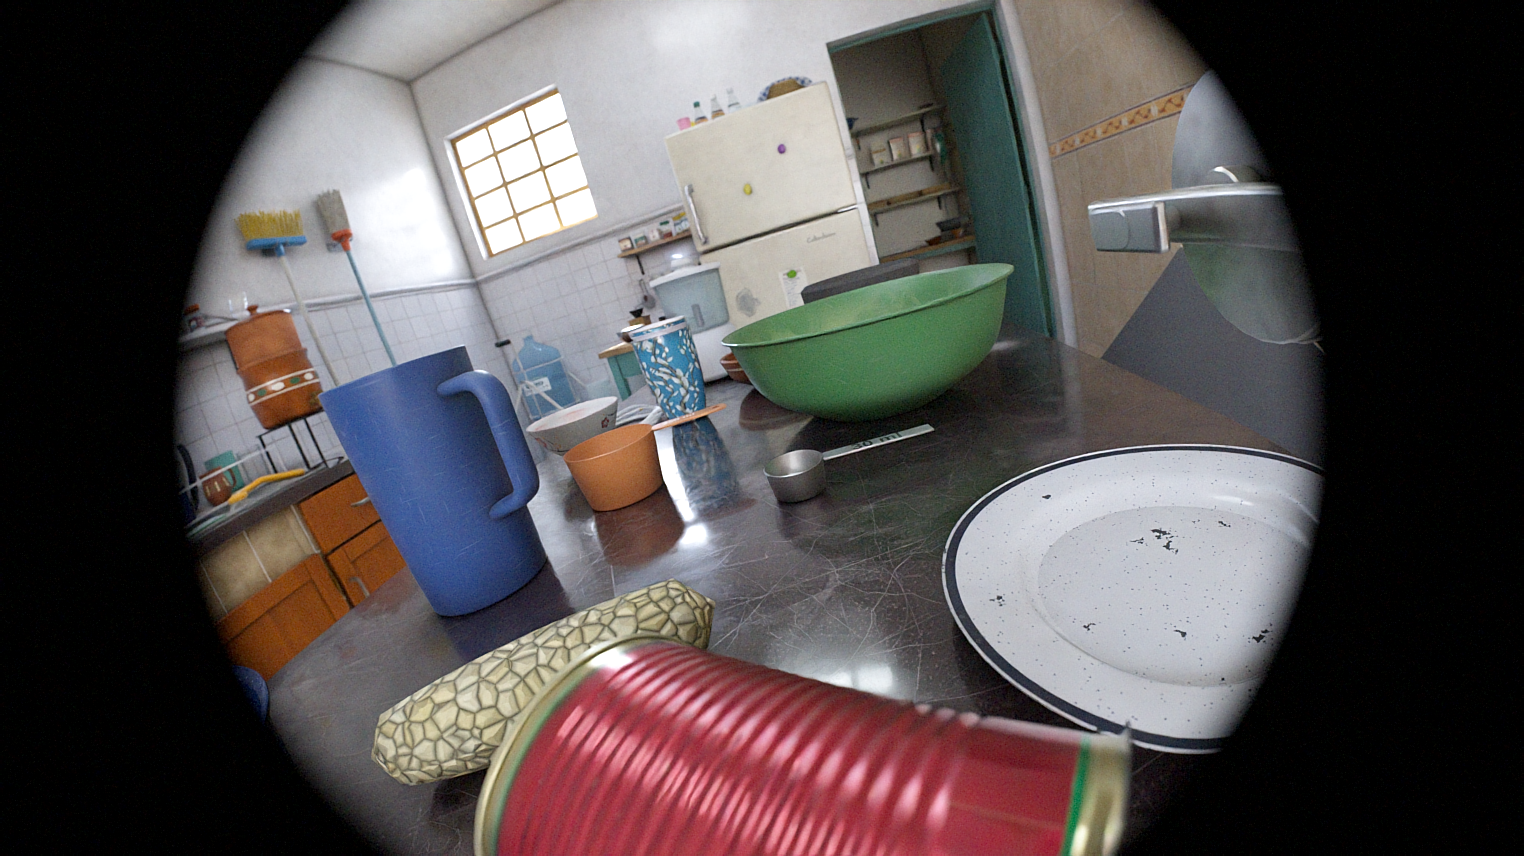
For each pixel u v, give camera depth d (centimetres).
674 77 239.8
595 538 41.0
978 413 43.2
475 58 248.6
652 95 244.0
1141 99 144.1
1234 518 20.5
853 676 20.4
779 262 192.1
